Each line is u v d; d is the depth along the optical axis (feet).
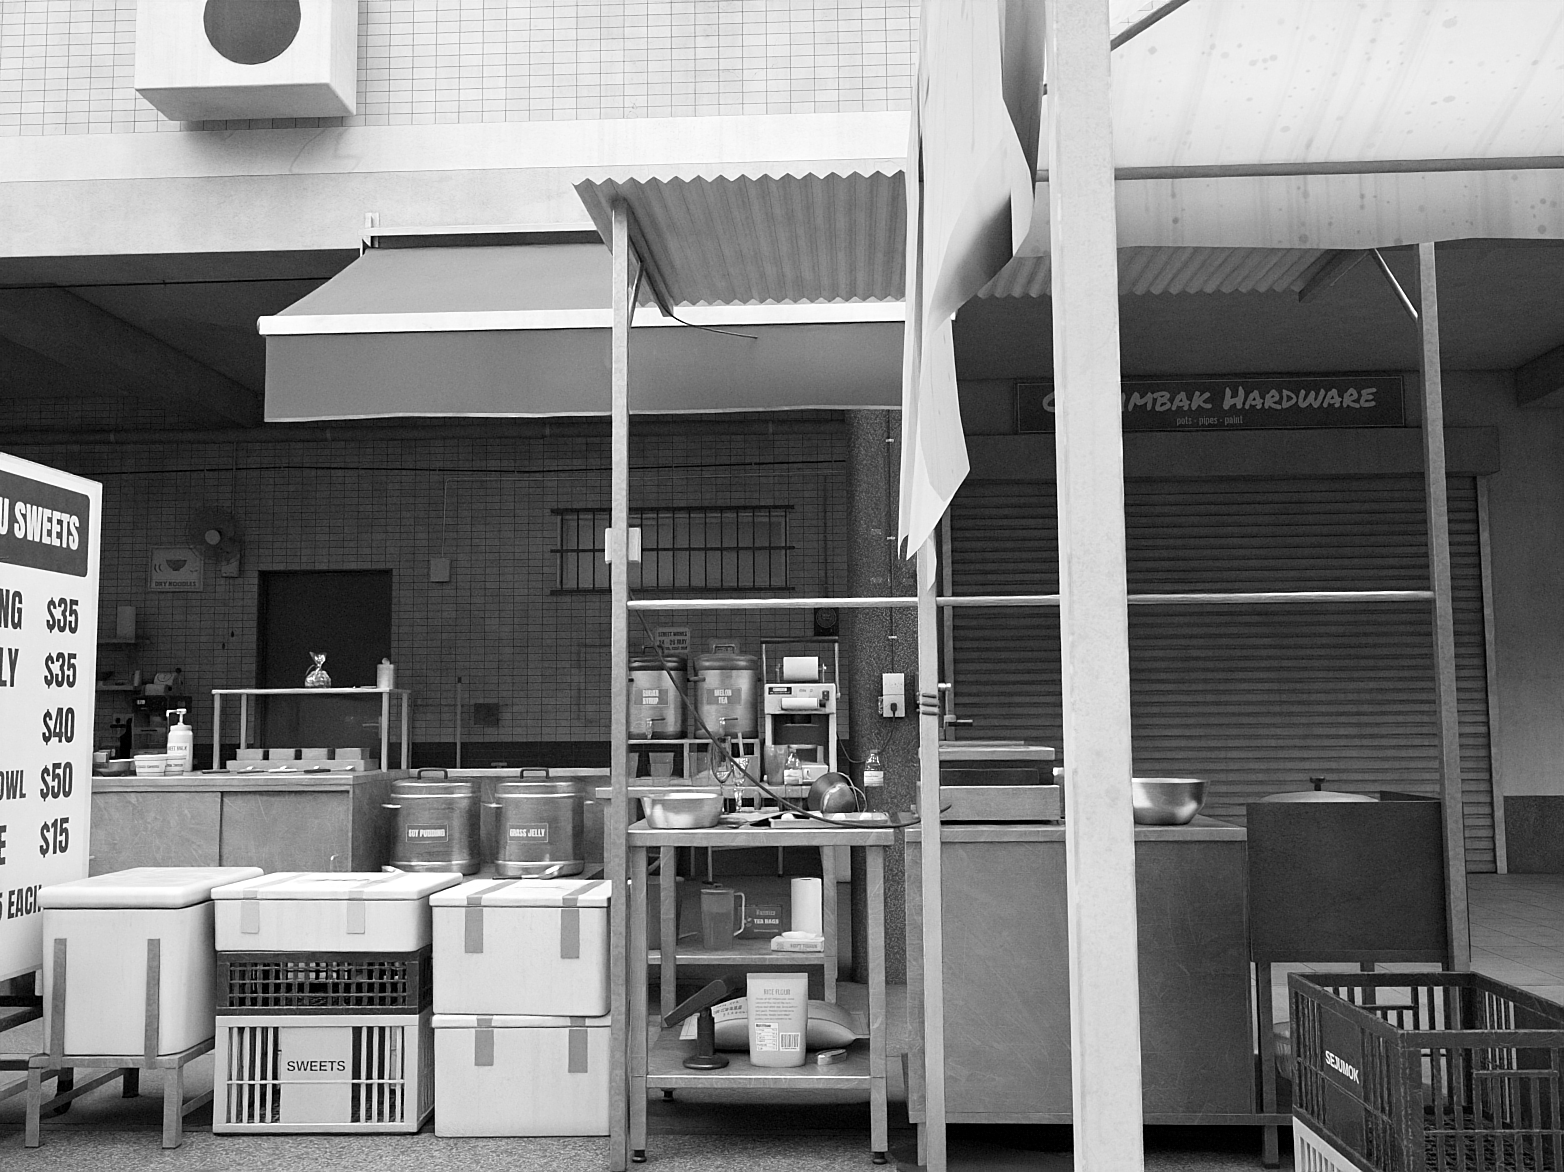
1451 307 26.608
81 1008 11.635
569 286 16.915
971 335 28.293
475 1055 11.757
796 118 19.389
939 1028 10.111
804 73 19.440
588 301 16.078
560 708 31.796
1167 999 10.875
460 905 11.918
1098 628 3.147
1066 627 3.184
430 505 32.358
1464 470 30.559
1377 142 10.526
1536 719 30.720
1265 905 10.870
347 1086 11.830
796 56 19.467
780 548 31.735
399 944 11.843
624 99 19.535
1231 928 10.899
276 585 32.740
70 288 24.768
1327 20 9.584
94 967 11.651
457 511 32.314
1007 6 3.473
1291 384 31.399
